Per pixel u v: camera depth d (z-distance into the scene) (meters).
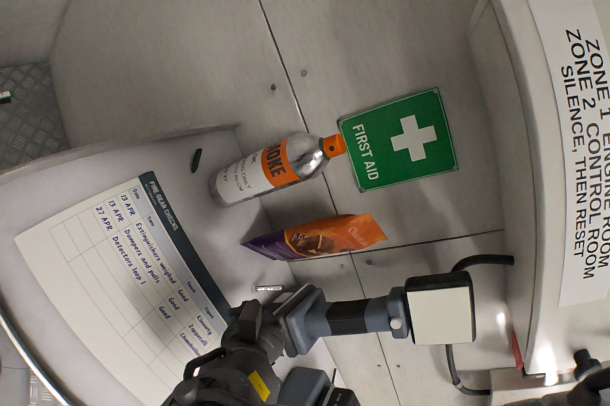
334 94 0.289
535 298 0.175
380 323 0.298
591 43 0.083
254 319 0.174
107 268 0.177
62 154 0.141
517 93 0.134
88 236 0.165
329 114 0.303
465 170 0.267
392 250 0.349
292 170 0.247
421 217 0.313
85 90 0.505
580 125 0.109
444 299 0.260
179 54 0.343
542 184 0.137
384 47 0.243
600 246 0.129
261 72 0.310
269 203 0.399
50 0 0.334
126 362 0.172
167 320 0.220
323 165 0.252
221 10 0.285
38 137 0.571
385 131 0.283
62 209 0.151
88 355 0.148
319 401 0.324
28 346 0.105
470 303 0.250
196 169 0.286
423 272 0.344
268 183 0.268
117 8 0.346
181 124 0.405
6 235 0.105
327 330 0.323
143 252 0.212
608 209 0.118
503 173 0.227
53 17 0.401
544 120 0.120
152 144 0.241
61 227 0.145
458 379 0.372
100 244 0.175
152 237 0.223
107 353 0.159
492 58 0.154
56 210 0.146
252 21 0.280
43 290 0.127
